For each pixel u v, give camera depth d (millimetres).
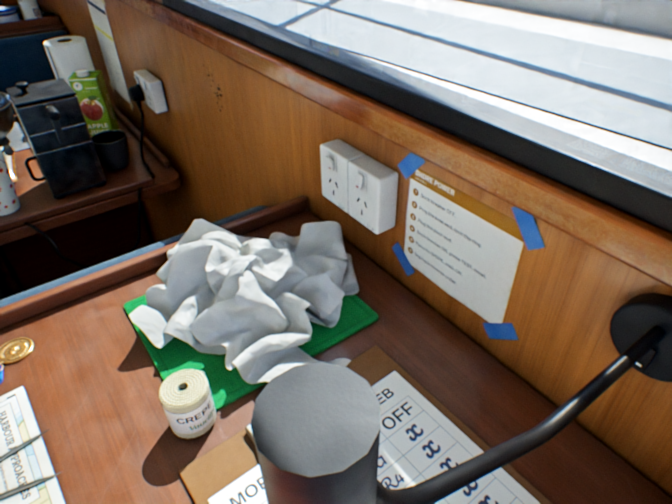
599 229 355
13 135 1443
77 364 518
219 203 1133
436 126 465
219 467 422
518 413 465
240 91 809
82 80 1276
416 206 540
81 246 1925
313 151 684
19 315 564
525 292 456
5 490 406
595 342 412
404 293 601
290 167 761
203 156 1100
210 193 1162
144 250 751
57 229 1837
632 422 411
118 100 1627
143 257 629
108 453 437
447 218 505
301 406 121
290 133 720
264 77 721
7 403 474
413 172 522
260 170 863
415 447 433
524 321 471
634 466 427
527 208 401
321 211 731
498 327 503
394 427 449
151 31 1073
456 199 484
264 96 744
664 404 380
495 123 413
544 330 454
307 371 129
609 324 394
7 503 397
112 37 1375
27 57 1837
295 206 736
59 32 1866
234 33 739
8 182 1075
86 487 413
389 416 459
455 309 552
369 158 571
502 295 481
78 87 1285
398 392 480
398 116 492
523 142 392
